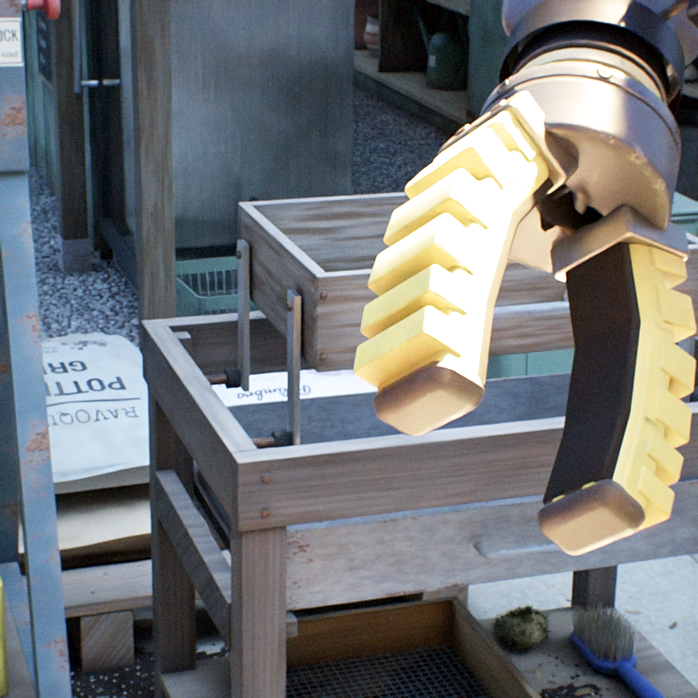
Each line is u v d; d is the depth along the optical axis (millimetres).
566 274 408
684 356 392
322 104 4067
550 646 2421
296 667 2343
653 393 380
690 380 390
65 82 4491
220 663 2359
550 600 2856
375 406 350
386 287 363
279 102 4032
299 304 1870
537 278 1903
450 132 6474
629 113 391
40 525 1887
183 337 2184
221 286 4131
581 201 398
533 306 1862
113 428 2697
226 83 3976
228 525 2102
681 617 2807
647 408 376
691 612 2824
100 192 4545
